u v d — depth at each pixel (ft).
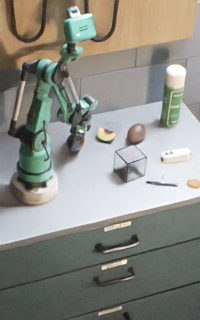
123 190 8.122
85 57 8.399
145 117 9.012
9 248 7.560
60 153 8.464
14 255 7.716
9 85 8.267
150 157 8.521
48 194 7.841
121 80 8.820
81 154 8.476
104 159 8.445
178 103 8.661
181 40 8.754
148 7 8.202
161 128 8.890
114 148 8.585
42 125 7.404
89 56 8.411
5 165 8.266
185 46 8.838
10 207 7.831
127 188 8.147
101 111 9.028
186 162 8.504
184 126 8.945
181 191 8.173
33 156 7.527
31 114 7.341
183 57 8.941
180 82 8.456
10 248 7.630
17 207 7.838
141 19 8.275
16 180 7.866
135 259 8.537
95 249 8.146
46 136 7.408
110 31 8.136
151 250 8.566
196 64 9.094
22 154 7.561
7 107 8.459
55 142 8.587
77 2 7.821
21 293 8.176
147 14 8.260
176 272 9.018
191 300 9.565
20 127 7.481
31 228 7.648
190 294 9.461
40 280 8.157
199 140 8.786
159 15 8.330
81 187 8.109
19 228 7.637
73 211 7.854
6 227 7.634
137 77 8.882
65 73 7.078
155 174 8.332
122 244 8.264
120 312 9.144
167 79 8.471
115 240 8.171
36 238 7.611
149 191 8.138
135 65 8.747
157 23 8.394
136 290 8.957
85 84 8.658
